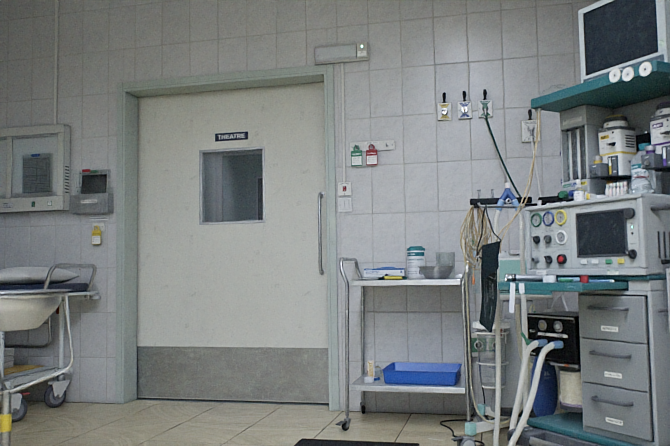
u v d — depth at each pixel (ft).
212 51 14.447
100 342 14.635
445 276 11.742
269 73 14.066
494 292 9.062
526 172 12.764
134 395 14.802
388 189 13.364
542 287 7.666
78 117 15.115
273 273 14.370
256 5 14.274
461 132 13.098
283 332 14.237
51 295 6.304
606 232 7.737
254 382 14.313
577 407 8.365
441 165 13.148
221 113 14.884
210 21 14.501
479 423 10.212
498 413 9.496
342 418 12.615
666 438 7.231
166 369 14.804
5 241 15.358
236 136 14.757
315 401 13.978
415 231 13.186
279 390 14.174
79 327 14.780
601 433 7.802
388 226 13.317
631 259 7.440
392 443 10.673
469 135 13.059
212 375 14.544
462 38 13.207
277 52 14.096
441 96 13.233
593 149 8.936
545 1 12.880
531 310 10.783
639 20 8.233
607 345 7.687
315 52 13.699
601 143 8.751
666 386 7.289
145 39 14.842
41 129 14.996
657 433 7.170
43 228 15.148
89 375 14.648
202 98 15.014
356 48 13.548
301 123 14.434
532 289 7.803
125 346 14.509
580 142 9.096
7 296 6.008
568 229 8.240
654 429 7.197
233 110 14.821
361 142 13.511
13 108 15.532
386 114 13.468
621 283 7.487
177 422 12.513
